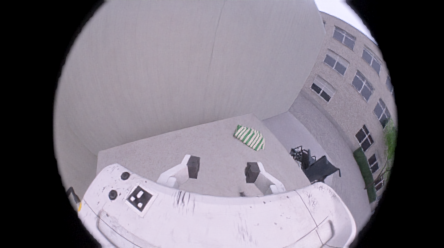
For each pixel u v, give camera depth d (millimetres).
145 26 287
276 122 2596
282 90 1939
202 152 617
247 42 795
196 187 456
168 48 530
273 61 1165
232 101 1391
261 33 749
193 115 1200
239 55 890
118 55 300
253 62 1041
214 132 756
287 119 2903
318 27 756
